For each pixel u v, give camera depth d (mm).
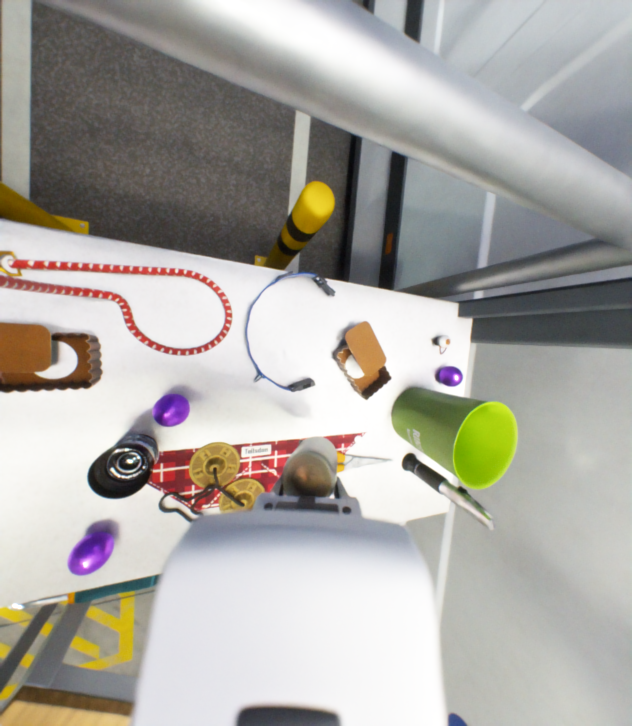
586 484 496
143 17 97
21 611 940
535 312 379
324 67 113
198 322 340
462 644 719
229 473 369
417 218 985
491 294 699
